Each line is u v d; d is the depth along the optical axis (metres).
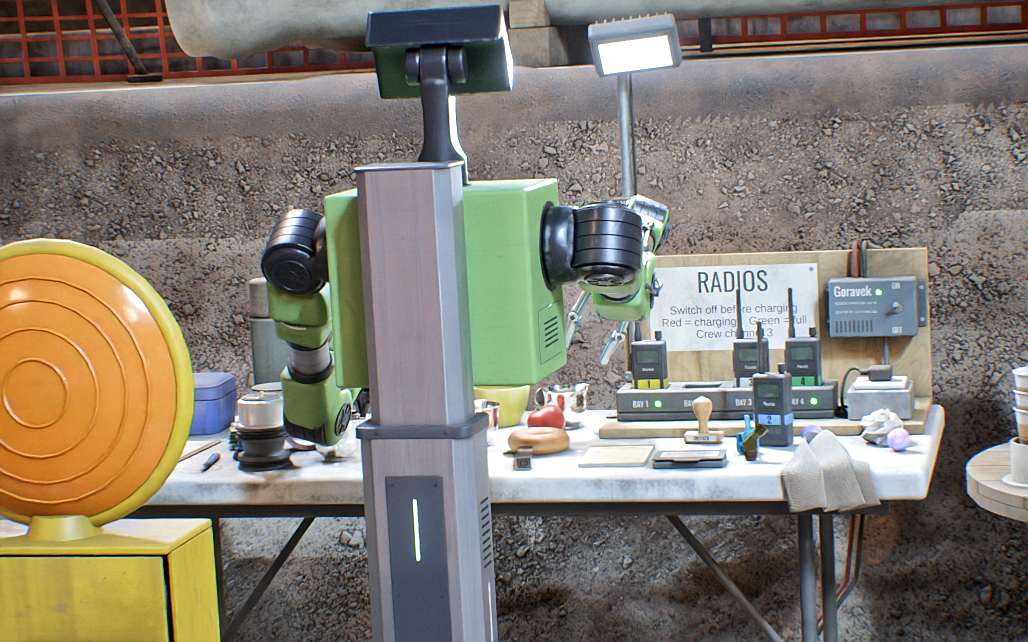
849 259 4.099
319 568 4.841
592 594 4.673
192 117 5.013
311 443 4.012
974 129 4.695
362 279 3.248
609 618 4.653
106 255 1.516
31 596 1.517
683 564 4.677
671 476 3.628
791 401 3.807
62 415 1.509
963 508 4.627
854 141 4.715
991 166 4.691
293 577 4.851
